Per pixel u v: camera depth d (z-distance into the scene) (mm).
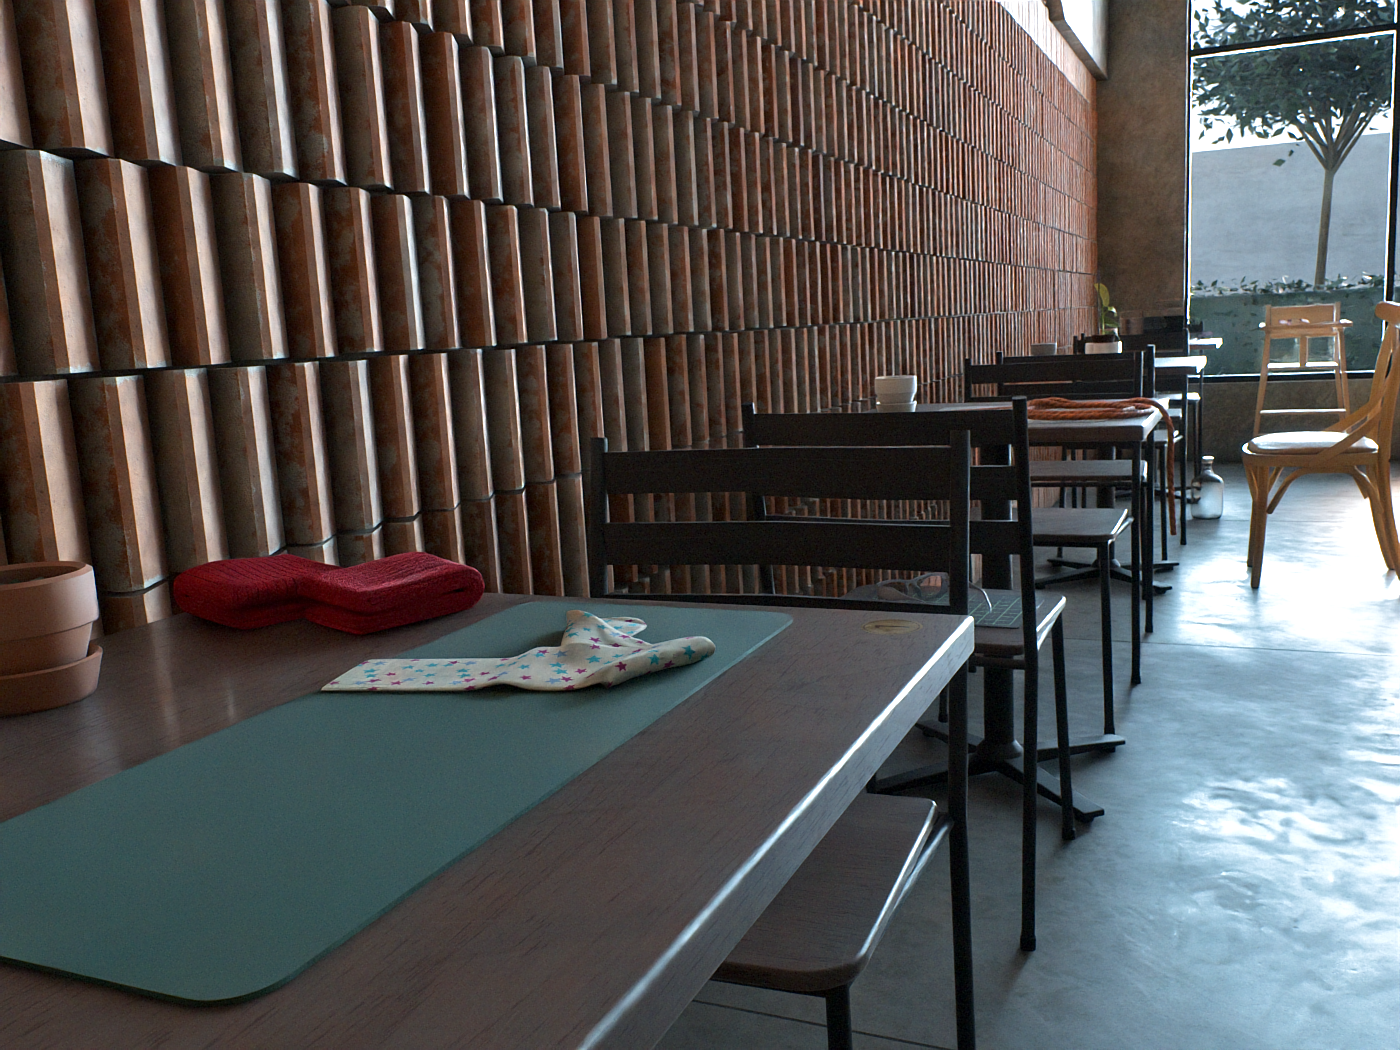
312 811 530
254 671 776
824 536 1322
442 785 553
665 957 398
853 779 577
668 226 2058
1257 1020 1615
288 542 1260
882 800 1261
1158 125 6973
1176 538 4904
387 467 1378
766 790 533
